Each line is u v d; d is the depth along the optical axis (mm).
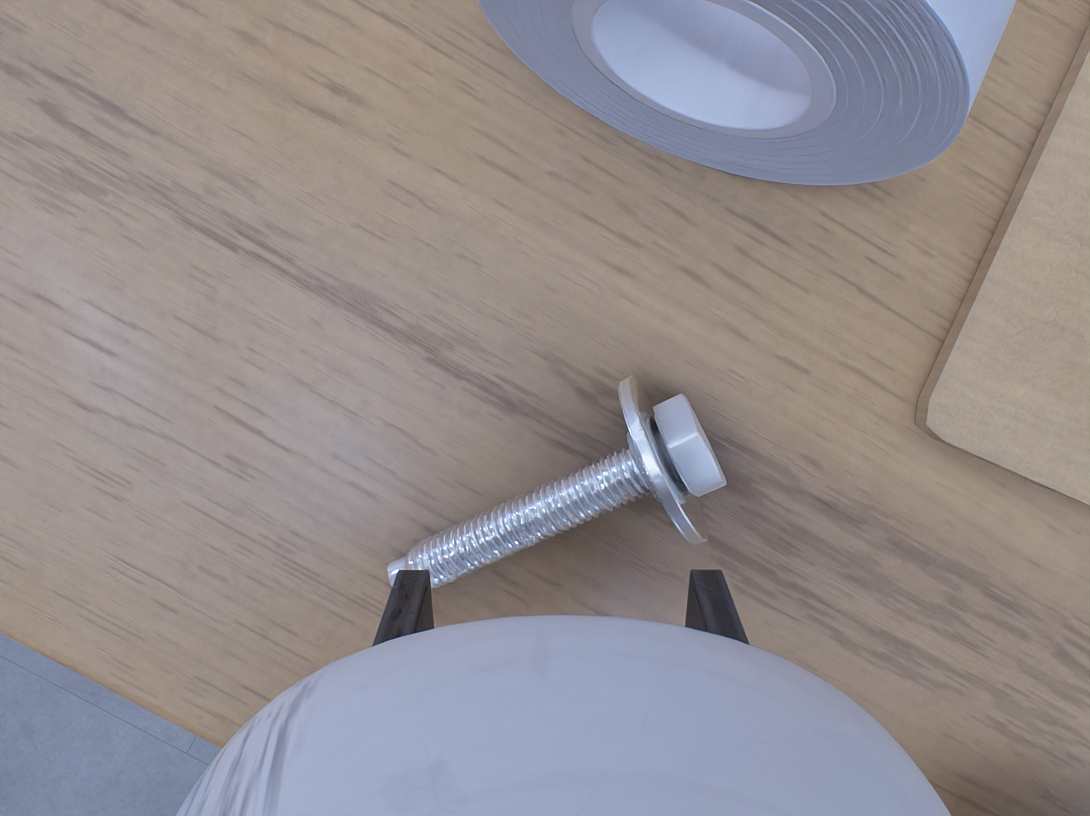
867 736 59
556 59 116
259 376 137
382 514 140
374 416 139
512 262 137
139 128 134
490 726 51
